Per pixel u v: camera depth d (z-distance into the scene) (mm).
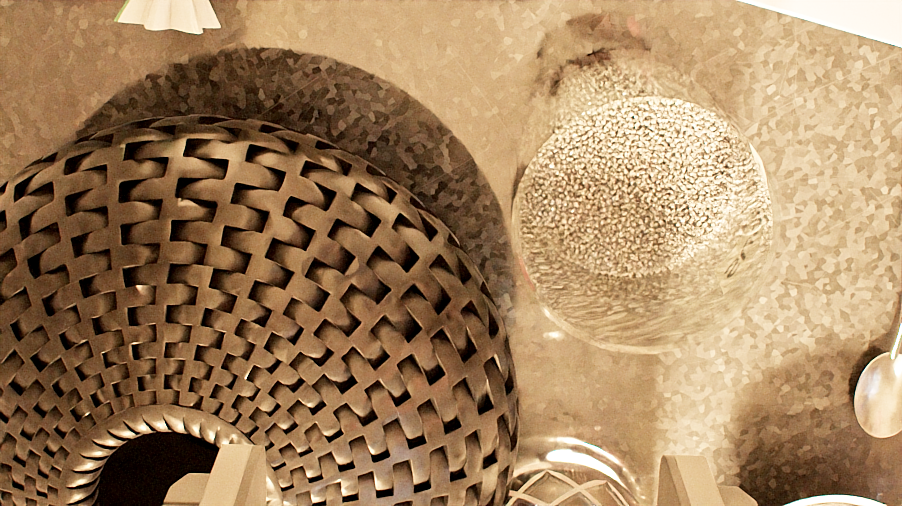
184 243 527
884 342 666
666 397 678
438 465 553
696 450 685
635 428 683
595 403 680
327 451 531
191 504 225
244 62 638
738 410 678
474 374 561
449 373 552
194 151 550
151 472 681
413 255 554
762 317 664
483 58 633
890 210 647
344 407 533
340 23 631
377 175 575
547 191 628
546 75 635
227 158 544
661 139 617
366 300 536
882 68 628
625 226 641
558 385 678
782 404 677
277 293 525
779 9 605
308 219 537
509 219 655
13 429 535
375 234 546
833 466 685
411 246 552
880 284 657
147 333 522
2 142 653
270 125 570
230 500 217
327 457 532
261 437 522
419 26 630
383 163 649
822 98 633
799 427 680
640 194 625
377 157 648
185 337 521
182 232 530
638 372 675
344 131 645
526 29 629
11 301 535
